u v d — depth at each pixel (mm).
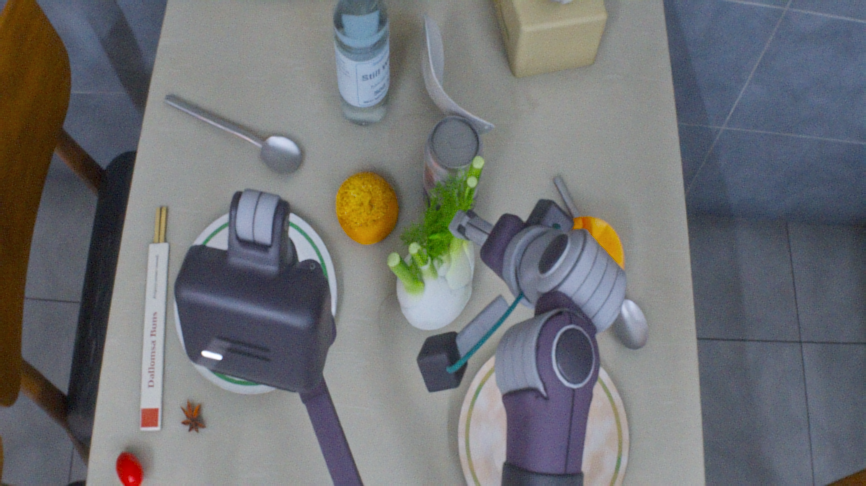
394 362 895
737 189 1702
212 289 458
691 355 908
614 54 1050
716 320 1719
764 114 1467
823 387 1671
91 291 1213
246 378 505
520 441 418
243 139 986
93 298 1208
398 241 946
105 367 879
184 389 875
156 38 1361
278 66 1025
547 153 993
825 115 1453
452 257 842
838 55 1304
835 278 1764
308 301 459
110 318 900
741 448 1620
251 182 966
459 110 872
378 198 925
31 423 1585
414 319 861
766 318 1724
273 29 1045
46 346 1646
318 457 855
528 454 411
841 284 1759
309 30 1046
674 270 945
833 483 903
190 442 855
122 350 887
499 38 1051
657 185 984
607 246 880
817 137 1516
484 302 923
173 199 955
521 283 492
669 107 1024
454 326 912
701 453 869
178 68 1021
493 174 980
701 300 1734
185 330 478
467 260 864
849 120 1459
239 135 971
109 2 1281
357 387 884
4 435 1573
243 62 1026
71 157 1208
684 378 898
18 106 1023
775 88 1398
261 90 1012
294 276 468
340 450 714
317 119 999
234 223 461
